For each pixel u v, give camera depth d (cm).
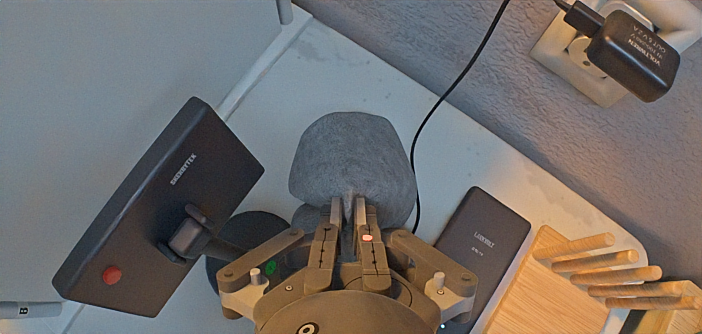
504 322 36.1
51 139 23.3
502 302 36.8
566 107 33.0
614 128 31.0
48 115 22.1
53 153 24.1
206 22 30.5
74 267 17.2
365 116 37.2
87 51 22.0
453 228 37.7
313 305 15.2
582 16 21.5
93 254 17.4
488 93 38.7
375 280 19.2
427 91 42.6
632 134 30.0
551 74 31.0
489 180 40.5
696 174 28.2
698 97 22.9
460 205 38.6
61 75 21.3
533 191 40.3
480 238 37.5
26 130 21.1
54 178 25.4
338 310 14.8
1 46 16.7
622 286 31.7
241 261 21.5
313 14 46.4
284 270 24.1
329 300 15.3
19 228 24.6
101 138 27.7
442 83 42.4
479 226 37.8
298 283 20.2
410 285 20.3
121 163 31.5
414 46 39.9
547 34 27.2
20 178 22.5
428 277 22.0
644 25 20.8
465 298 20.3
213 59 34.5
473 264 36.9
